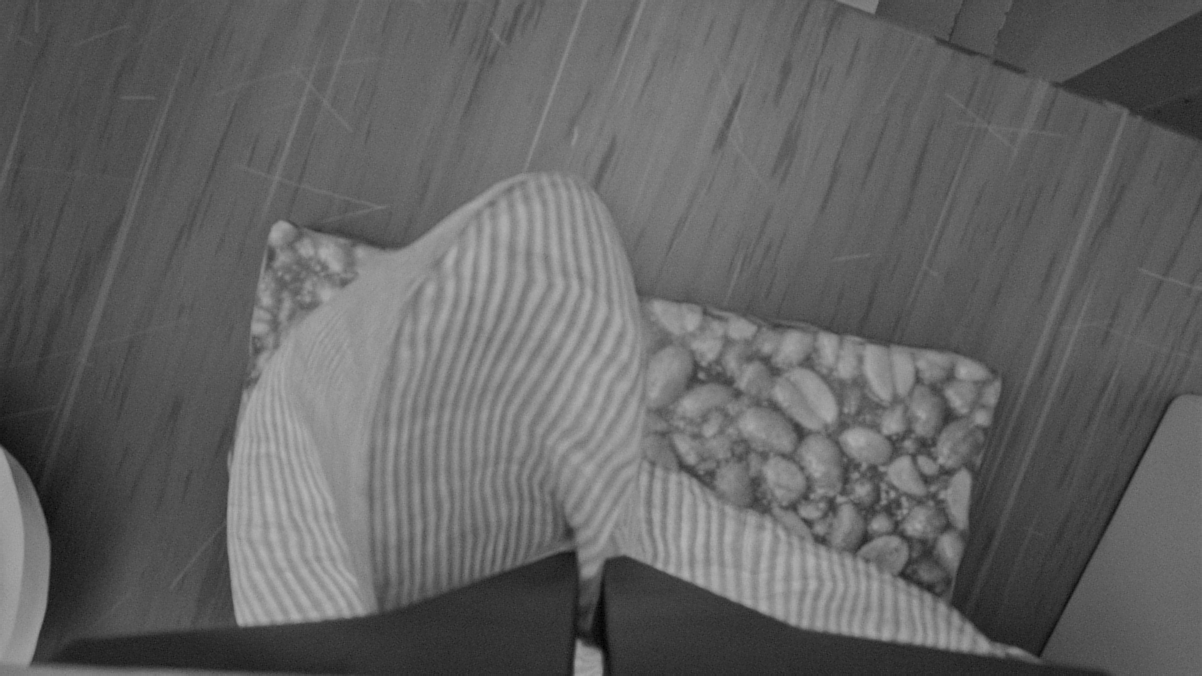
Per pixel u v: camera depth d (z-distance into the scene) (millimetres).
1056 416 153
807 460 140
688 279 154
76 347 156
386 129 154
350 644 68
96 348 156
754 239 153
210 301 156
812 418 140
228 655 65
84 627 158
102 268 156
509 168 154
